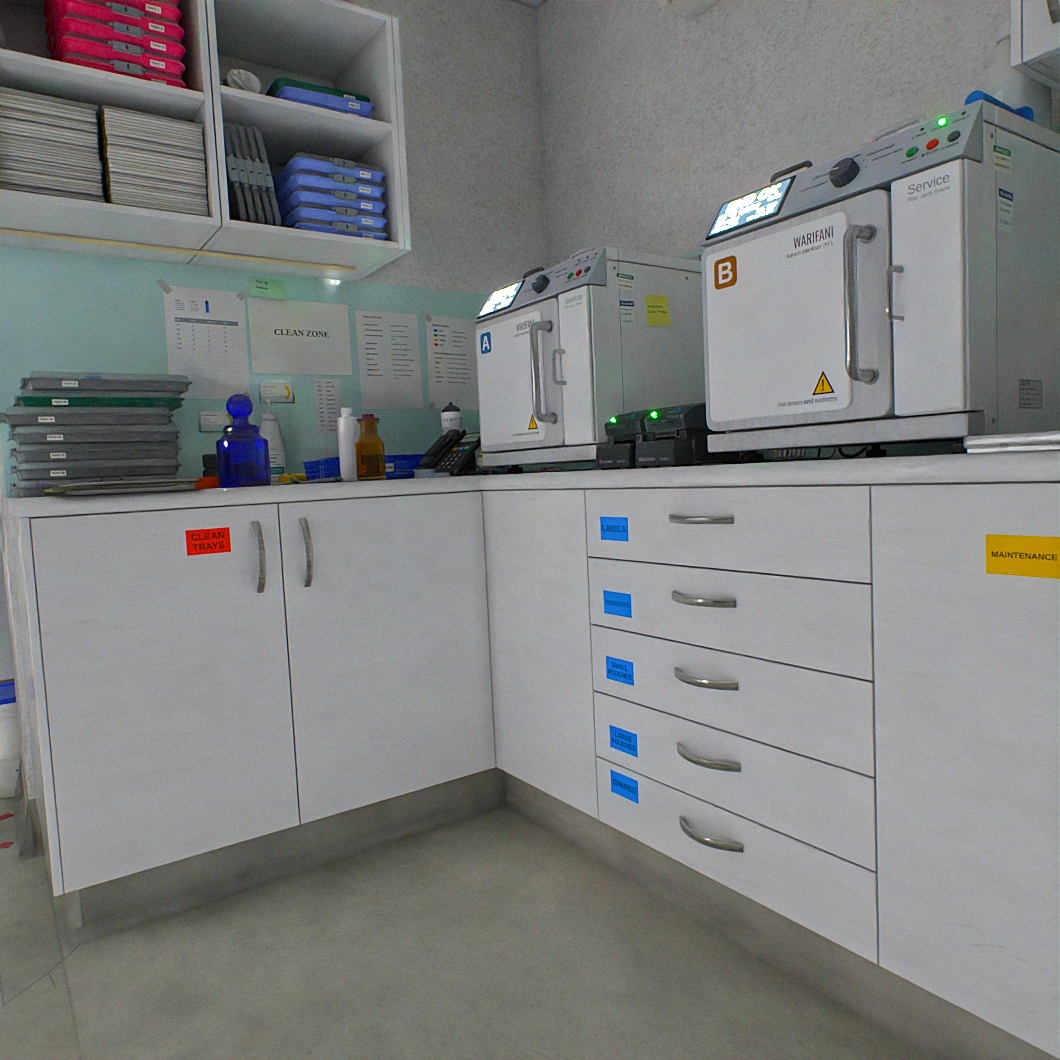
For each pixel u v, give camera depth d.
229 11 1.972
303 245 2.015
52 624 1.494
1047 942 0.992
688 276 1.888
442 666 1.968
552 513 1.778
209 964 1.488
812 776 1.261
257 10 1.973
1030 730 0.989
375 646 1.865
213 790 1.668
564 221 2.727
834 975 1.333
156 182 1.774
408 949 1.506
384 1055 1.232
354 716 1.841
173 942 1.566
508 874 1.769
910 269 1.145
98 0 1.701
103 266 2.029
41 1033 1.320
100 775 1.547
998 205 1.135
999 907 1.037
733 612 1.368
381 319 2.461
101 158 1.802
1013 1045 1.100
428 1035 1.272
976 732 1.044
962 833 1.070
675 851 1.535
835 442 1.276
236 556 1.680
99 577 1.536
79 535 1.514
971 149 1.089
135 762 1.582
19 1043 1.298
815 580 1.228
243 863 1.772
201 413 2.169
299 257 2.120
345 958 1.487
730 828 1.413
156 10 1.761
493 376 2.040
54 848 1.507
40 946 1.574
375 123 2.037
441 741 1.973
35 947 1.571
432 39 2.538
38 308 1.952
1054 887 0.980
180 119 1.893
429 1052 1.234
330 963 1.474
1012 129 1.152
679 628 1.479
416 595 1.922
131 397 1.833
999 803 1.027
